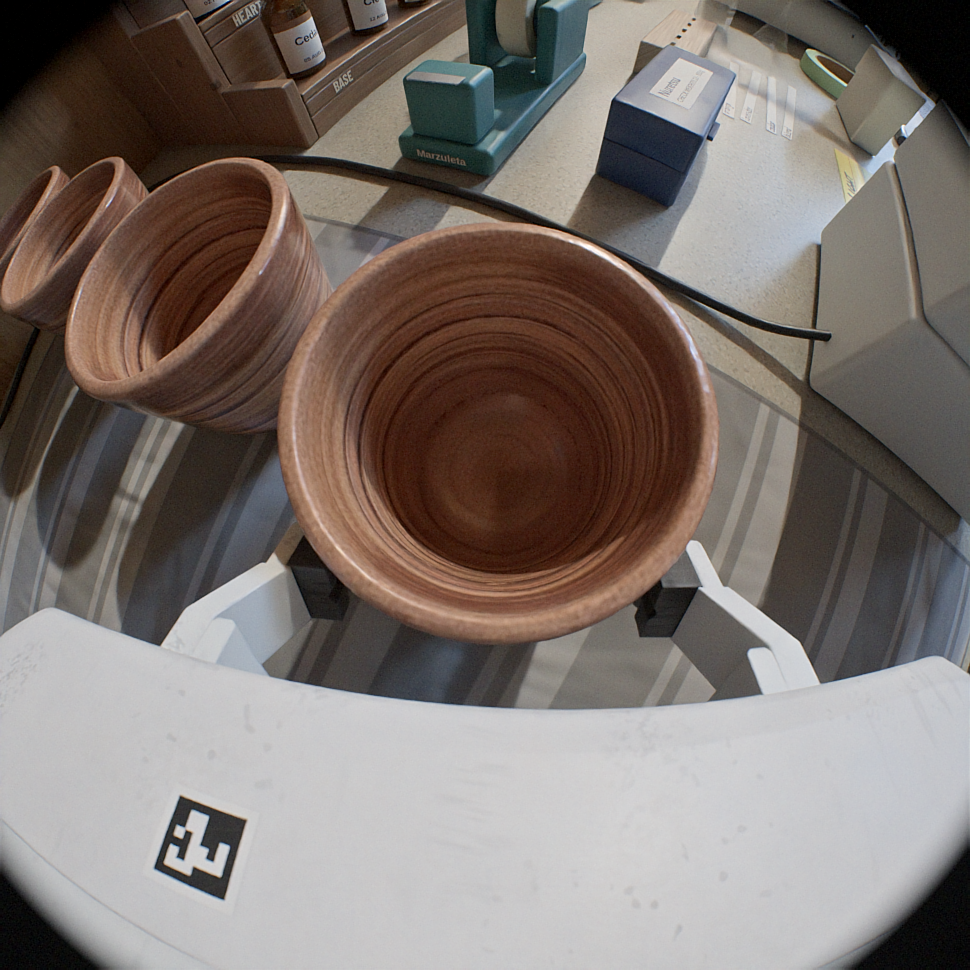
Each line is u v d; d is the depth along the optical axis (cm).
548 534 13.7
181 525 16.0
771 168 17.5
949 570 13.4
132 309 10.7
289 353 10.8
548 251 7.8
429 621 6.5
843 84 17.5
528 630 6.4
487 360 13.0
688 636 7.8
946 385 8.8
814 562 14.3
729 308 15.3
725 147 17.9
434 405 14.0
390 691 14.6
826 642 13.7
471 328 11.1
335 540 6.7
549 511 14.2
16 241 9.7
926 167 6.8
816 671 13.5
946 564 13.5
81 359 8.1
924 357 8.8
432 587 8.0
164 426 16.8
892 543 14.0
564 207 17.3
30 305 8.9
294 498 6.8
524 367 13.2
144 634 15.4
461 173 18.0
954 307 6.5
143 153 20.1
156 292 11.4
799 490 14.7
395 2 18.7
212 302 14.1
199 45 11.2
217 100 15.5
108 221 9.5
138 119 17.5
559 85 17.5
